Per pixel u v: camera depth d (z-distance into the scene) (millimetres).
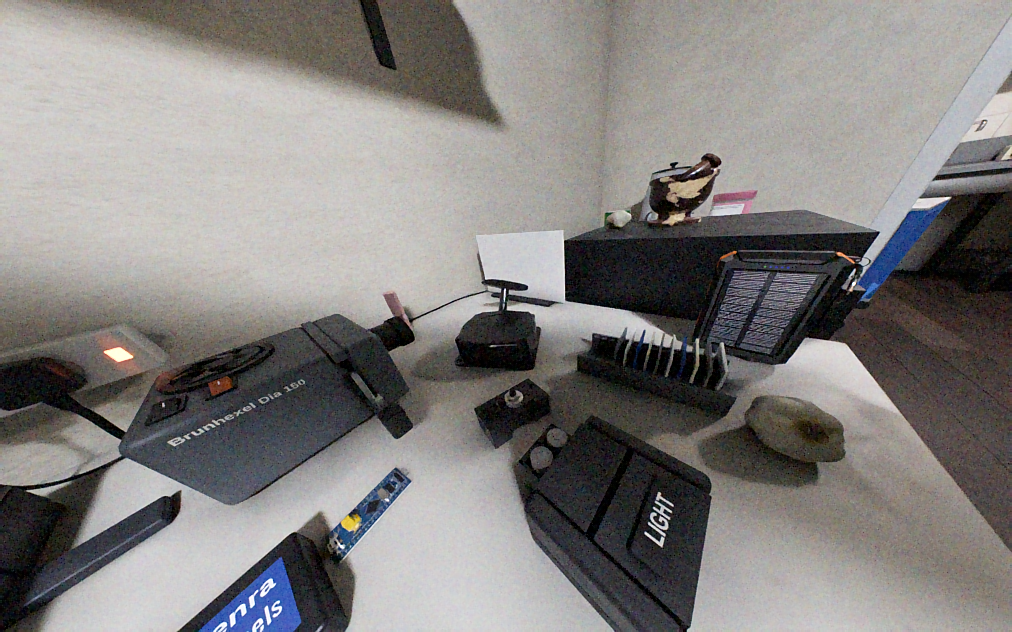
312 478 186
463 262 554
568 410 217
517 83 554
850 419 177
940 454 698
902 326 1255
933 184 1403
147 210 228
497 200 593
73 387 192
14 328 194
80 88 193
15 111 177
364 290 398
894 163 641
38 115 183
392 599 120
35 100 181
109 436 241
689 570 85
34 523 167
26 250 191
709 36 719
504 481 166
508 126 564
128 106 209
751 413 166
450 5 399
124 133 211
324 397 193
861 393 196
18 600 132
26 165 184
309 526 155
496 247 473
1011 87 1362
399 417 166
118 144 210
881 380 960
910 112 594
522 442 193
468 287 585
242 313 294
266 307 309
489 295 556
